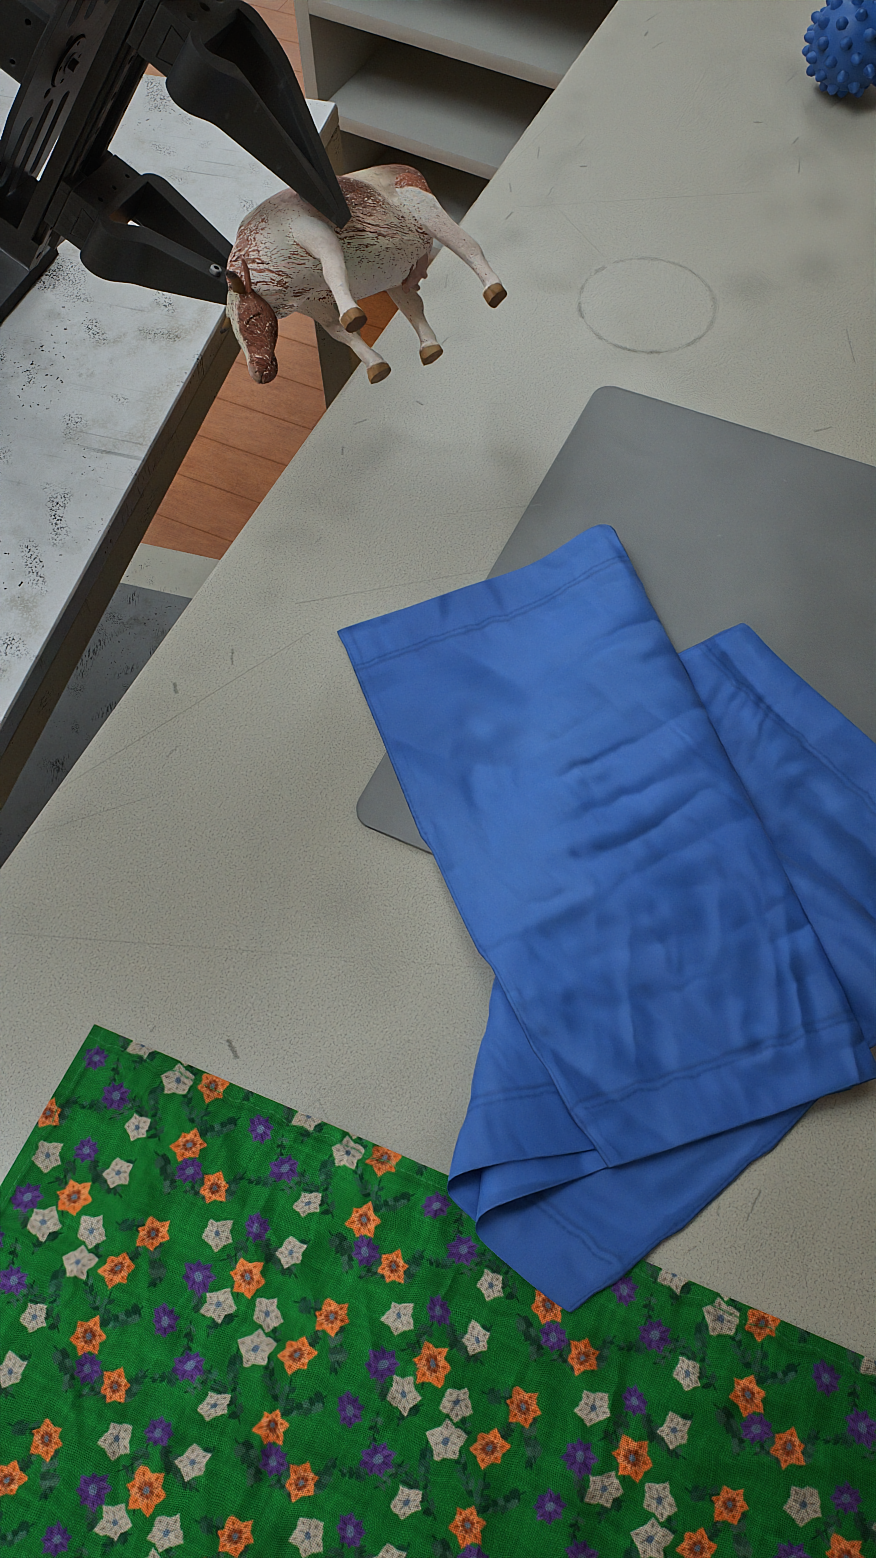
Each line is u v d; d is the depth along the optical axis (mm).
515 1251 454
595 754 541
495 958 501
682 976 499
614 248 726
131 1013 506
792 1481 418
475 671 578
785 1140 474
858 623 587
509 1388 434
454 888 523
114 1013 506
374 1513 417
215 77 427
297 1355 441
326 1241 460
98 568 736
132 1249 460
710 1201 463
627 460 642
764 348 683
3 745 677
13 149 469
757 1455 422
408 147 1715
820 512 621
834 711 562
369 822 543
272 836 544
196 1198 469
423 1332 443
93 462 762
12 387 796
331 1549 412
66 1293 453
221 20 440
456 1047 496
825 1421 426
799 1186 466
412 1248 457
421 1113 483
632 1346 440
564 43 1546
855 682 571
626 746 541
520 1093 474
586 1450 424
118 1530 417
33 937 524
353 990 508
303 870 536
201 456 1824
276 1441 428
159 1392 436
